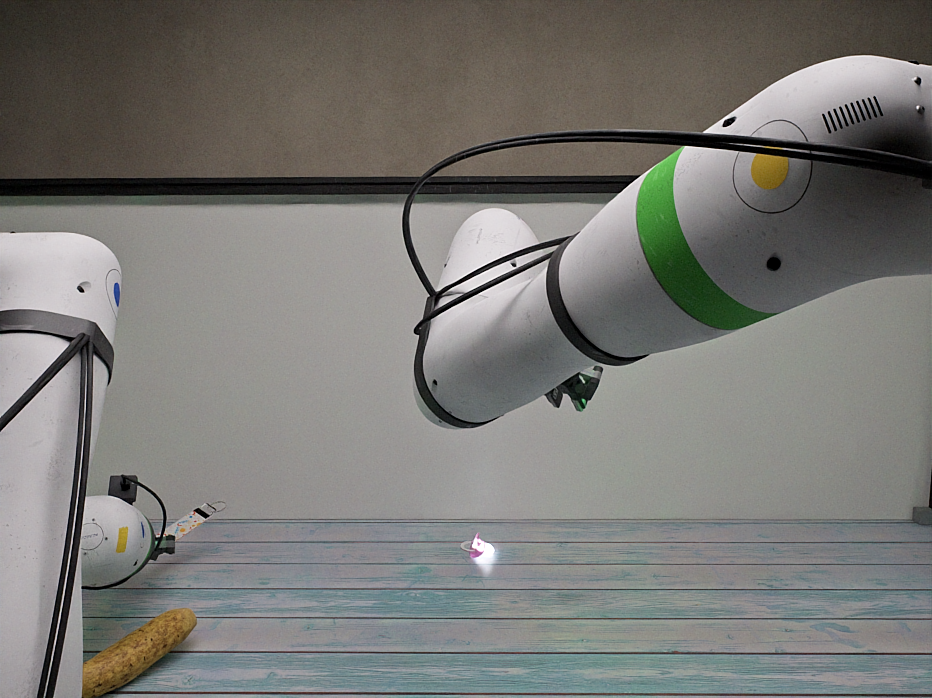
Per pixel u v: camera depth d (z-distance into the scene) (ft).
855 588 4.221
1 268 2.081
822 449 5.136
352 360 5.094
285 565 4.538
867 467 5.149
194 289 5.043
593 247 1.853
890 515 5.192
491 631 3.791
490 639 3.717
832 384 5.076
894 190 1.345
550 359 2.163
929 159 1.340
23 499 1.788
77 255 2.167
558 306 1.988
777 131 1.420
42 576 1.724
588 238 1.890
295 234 4.986
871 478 5.159
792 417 5.109
